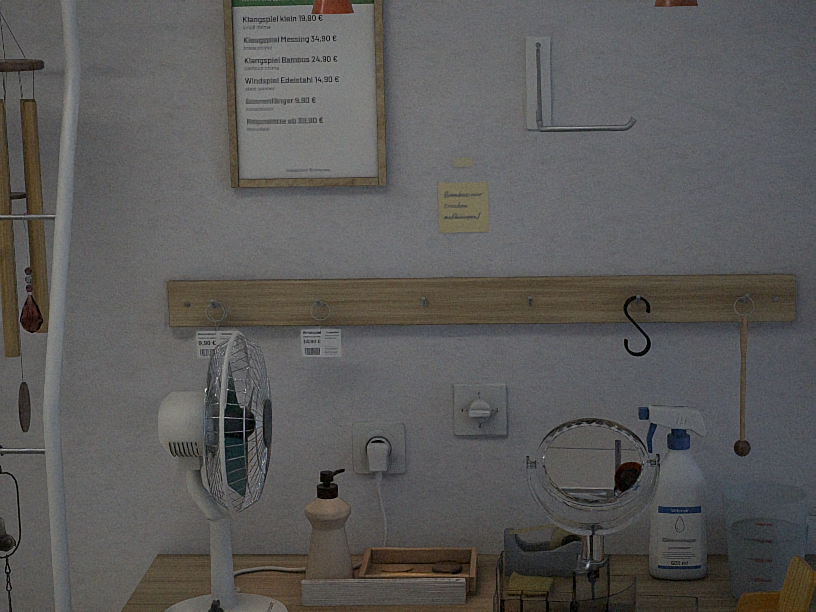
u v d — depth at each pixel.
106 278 2.594
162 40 2.522
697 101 2.485
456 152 2.523
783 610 2.313
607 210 2.523
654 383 2.567
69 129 2.354
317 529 2.465
